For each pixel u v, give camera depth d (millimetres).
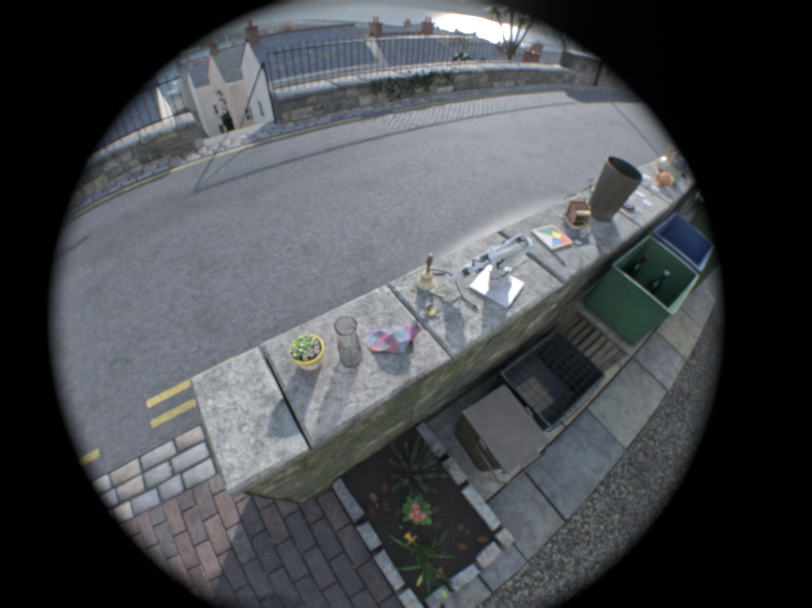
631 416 1840
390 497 1497
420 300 1171
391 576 1257
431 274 1180
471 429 1464
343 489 1495
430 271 1267
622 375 2024
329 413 898
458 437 1718
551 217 1534
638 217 1601
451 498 1497
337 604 1258
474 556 1334
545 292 1214
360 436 1188
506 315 1136
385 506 1461
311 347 919
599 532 1437
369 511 1443
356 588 1307
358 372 981
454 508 1467
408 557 1335
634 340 1534
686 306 2449
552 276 1270
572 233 1461
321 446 901
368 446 1433
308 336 939
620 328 1583
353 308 1137
